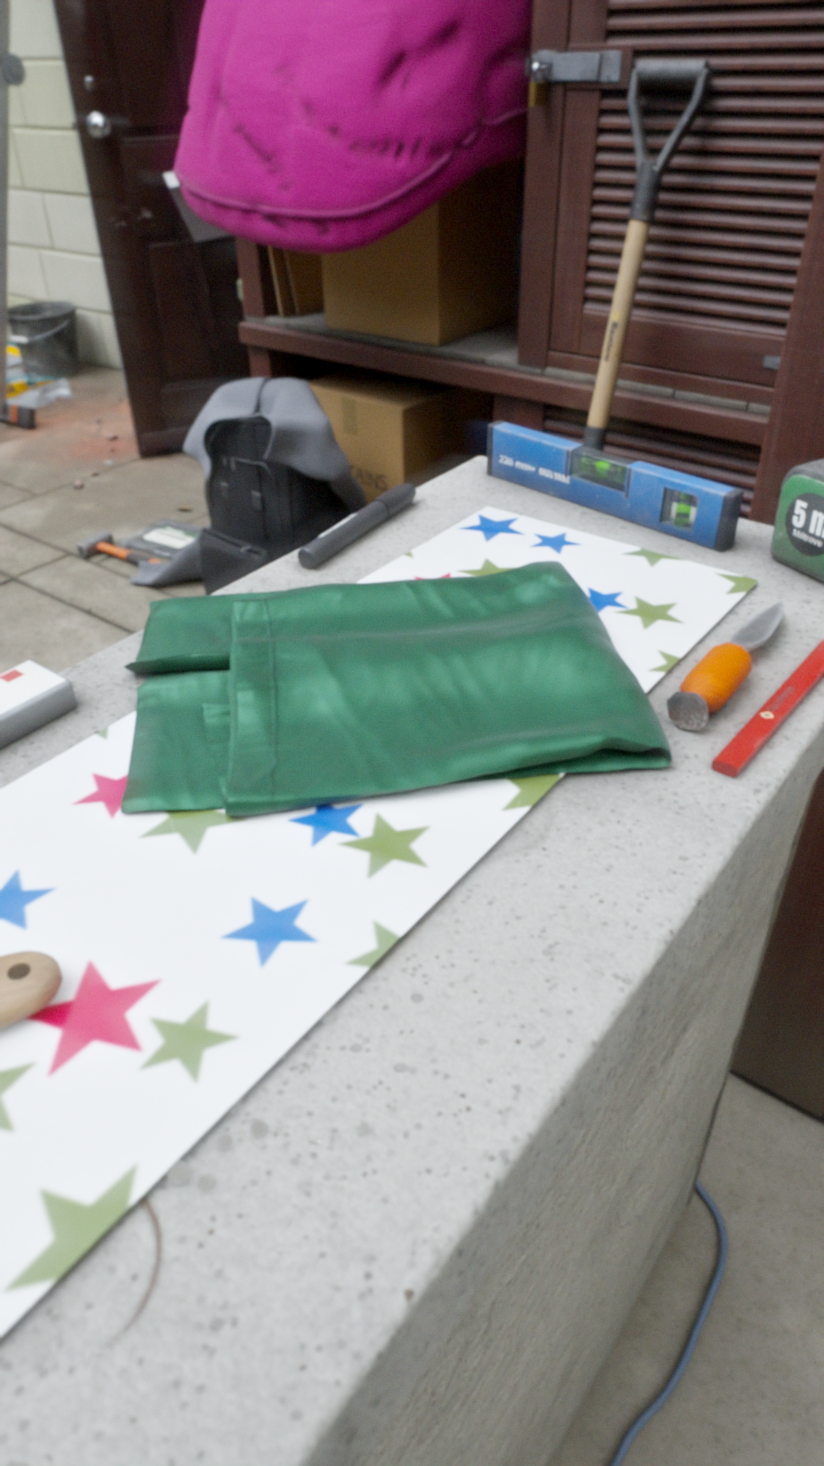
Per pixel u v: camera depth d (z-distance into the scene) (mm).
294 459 2027
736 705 519
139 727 499
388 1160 311
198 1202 301
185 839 433
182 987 365
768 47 1447
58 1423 253
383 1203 299
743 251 1596
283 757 467
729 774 468
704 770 473
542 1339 659
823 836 1025
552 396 1896
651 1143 762
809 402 822
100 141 2767
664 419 1776
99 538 2682
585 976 370
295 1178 306
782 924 1118
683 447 1822
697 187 1599
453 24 1577
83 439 3493
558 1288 646
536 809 451
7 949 382
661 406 1768
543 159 1708
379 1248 288
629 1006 367
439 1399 482
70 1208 296
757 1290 1083
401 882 408
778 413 842
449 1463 554
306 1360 264
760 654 561
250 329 2308
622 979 369
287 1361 264
